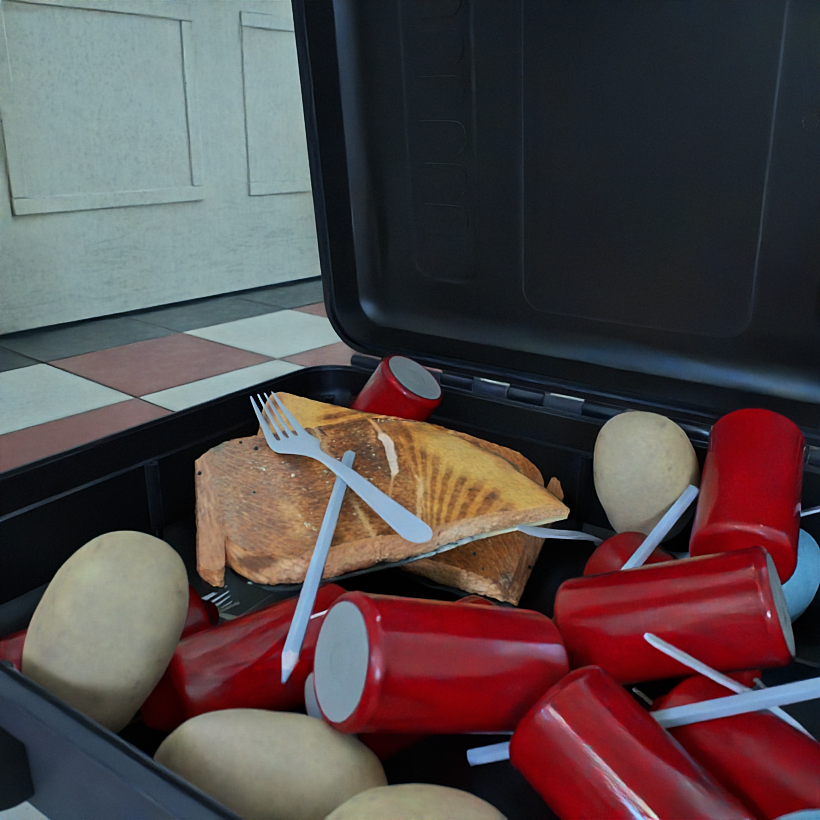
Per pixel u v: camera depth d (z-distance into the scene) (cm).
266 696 37.2
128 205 118.6
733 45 47.3
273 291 141.6
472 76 57.3
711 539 41.7
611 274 57.2
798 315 51.2
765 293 51.9
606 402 57.1
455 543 46.3
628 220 55.0
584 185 55.8
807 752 31.1
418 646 30.7
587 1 51.0
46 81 106.2
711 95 49.1
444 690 30.9
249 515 43.4
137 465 54.4
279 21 131.8
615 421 48.0
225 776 28.5
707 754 32.5
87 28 108.7
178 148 123.4
